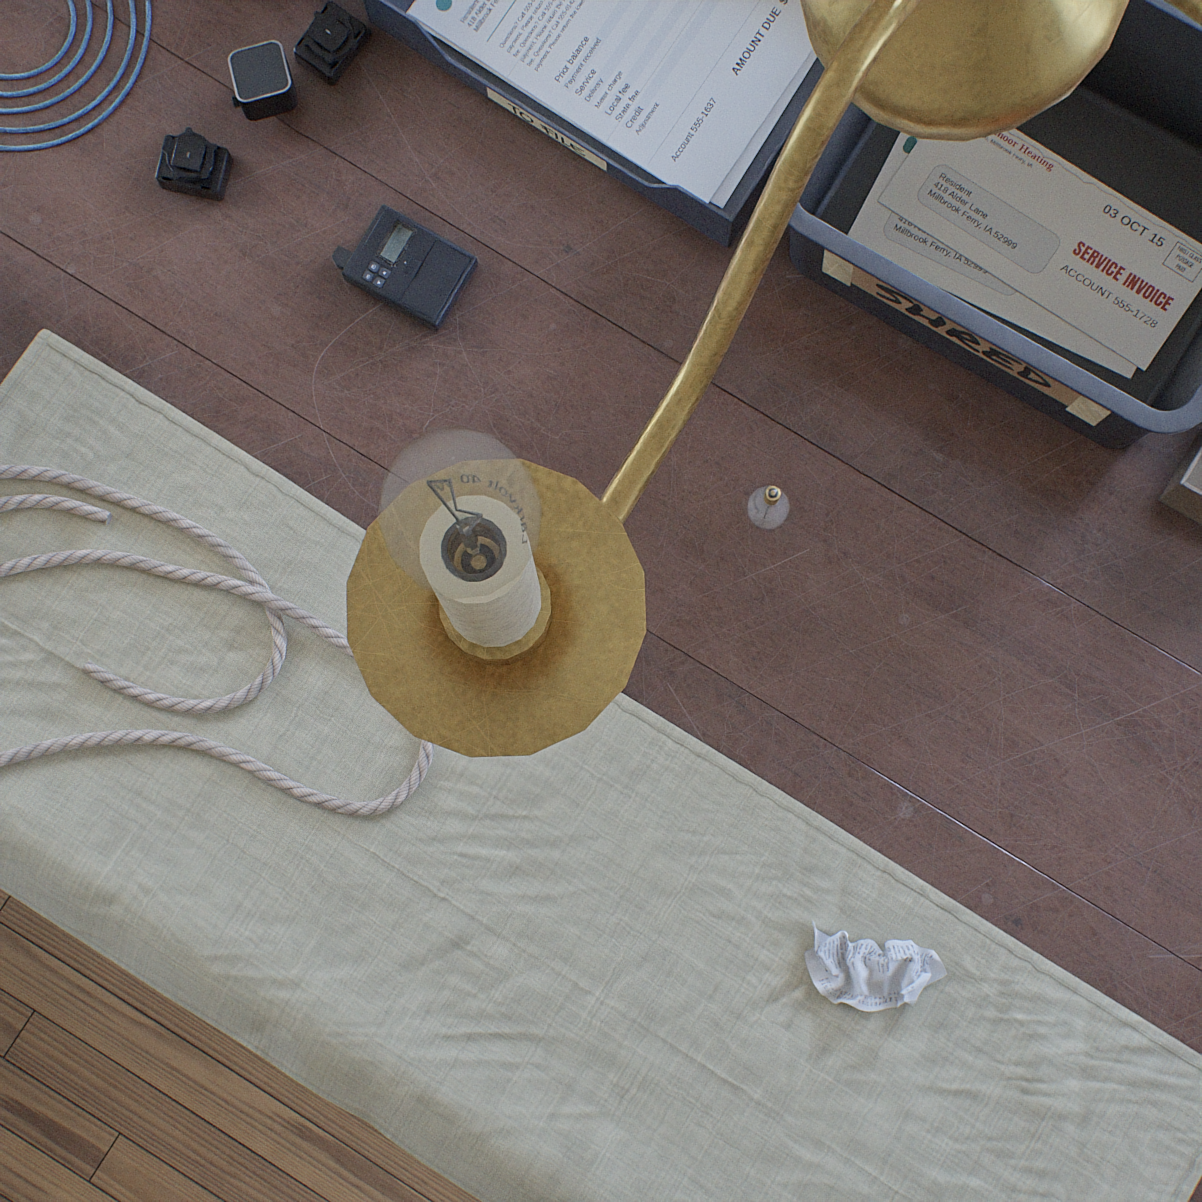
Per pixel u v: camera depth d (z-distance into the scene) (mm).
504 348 1674
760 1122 1583
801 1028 1593
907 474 1654
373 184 1695
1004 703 1627
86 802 1625
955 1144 1579
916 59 643
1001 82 646
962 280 1669
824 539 1648
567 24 1702
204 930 1607
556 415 1665
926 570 1643
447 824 1617
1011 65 643
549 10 1704
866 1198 1574
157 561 1644
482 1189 1615
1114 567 1641
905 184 1678
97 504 1659
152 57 1712
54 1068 2347
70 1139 2336
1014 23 635
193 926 1608
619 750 1623
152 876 1615
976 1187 1574
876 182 1681
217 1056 2345
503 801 1619
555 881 1609
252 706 1633
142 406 1670
